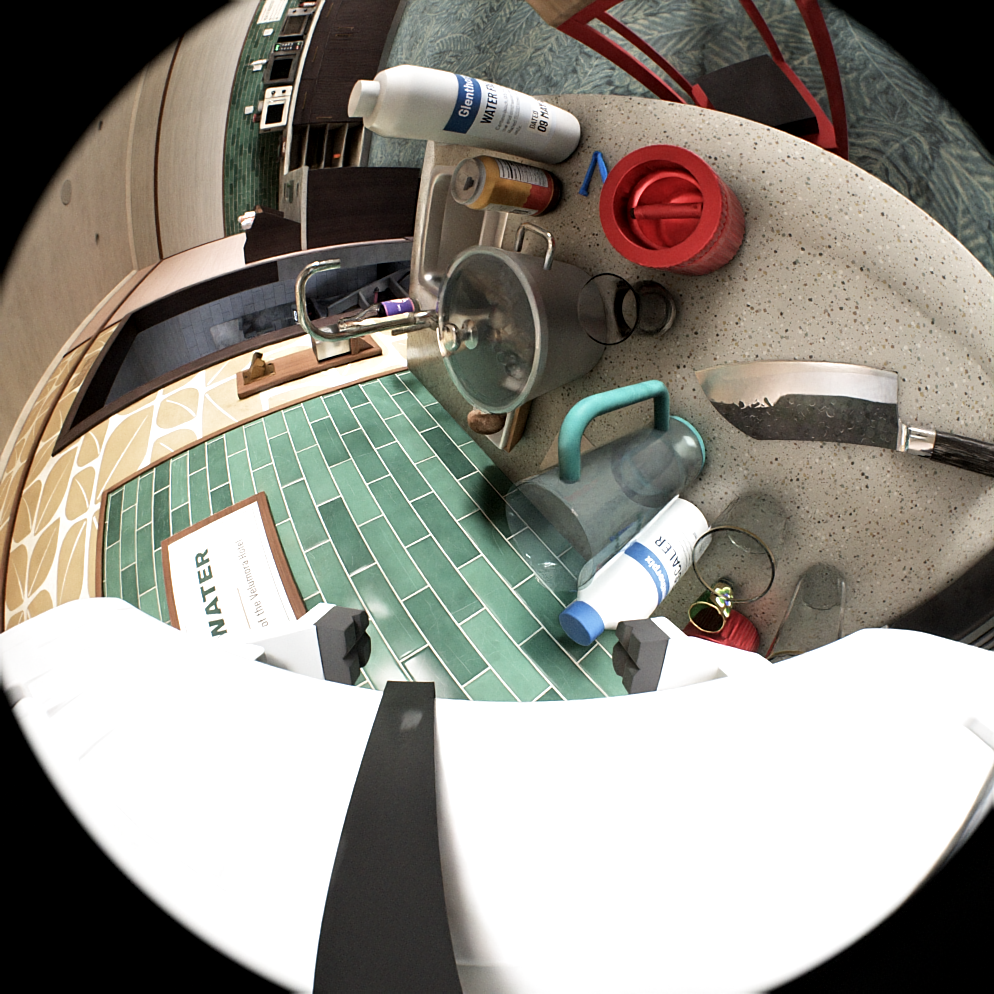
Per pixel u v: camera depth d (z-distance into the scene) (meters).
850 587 0.234
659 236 0.251
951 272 0.072
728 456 0.310
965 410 0.104
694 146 0.183
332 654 0.069
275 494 0.492
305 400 0.655
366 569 0.460
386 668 0.375
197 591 0.327
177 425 0.520
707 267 0.225
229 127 1.019
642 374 0.351
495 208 0.290
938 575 0.147
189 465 0.463
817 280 0.176
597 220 0.299
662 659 0.078
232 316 1.886
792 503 0.269
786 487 0.270
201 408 0.573
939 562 0.146
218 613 0.323
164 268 1.335
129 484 0.376
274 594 0.375
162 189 0.963
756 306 0.229
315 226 1.481
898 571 0.186
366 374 0.783
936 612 0.129
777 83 0.248
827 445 0.225
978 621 0.073
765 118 0.355
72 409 0.370
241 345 0.746
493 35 0.717
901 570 0.183
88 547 0.259
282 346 0.800
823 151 0.105
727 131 0.152
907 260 0.103
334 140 1.959
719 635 0.332
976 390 0.089
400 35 0.960
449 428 0.701
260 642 0.053
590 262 0.333
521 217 0.368
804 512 0.261
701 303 0.266
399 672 0.377
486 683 0.396
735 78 0.313
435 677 0.385
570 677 0.425
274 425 0.589
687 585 0.413
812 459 0.240
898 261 0.110
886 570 0.197
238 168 1.493
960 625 0.091
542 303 0.267
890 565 0.193
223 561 0.373
